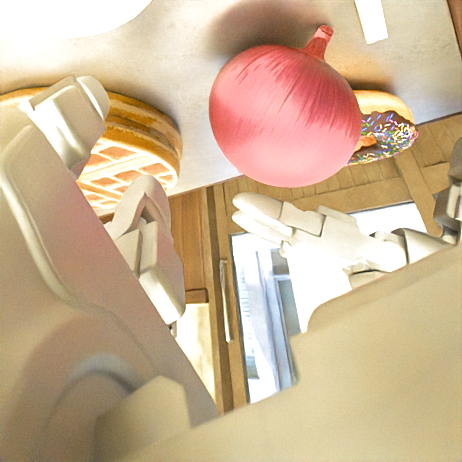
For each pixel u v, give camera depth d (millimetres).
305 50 175
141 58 203
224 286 1342
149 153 224
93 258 54
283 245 255
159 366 55
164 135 249
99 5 147
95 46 192
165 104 249
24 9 146
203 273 1396
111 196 305
